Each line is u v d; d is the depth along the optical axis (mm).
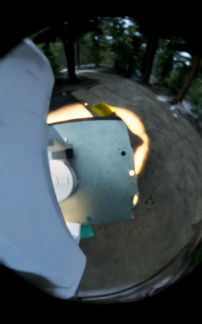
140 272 525
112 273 592
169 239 904
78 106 638
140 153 1750
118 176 93
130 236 1052
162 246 848
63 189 67
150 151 1789
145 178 1522
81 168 90
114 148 98
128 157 98
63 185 67
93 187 88
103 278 493
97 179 90
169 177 1538
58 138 55
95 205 85
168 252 710
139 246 934
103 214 83
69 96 748
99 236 1055
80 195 85
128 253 871
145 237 1019
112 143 99
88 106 2428
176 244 776
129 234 1071
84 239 1010
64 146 65
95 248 935
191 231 834
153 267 543
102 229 1117
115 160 96
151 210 1257
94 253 878
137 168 1603
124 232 1093
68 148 73
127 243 986
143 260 733
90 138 98
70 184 68
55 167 69
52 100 700
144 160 1684
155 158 1720
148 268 560
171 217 1148
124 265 713
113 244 984
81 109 616
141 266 640
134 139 1902
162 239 941
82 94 2905
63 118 545
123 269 648
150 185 1464
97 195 87
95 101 2595
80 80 4036
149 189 1431
